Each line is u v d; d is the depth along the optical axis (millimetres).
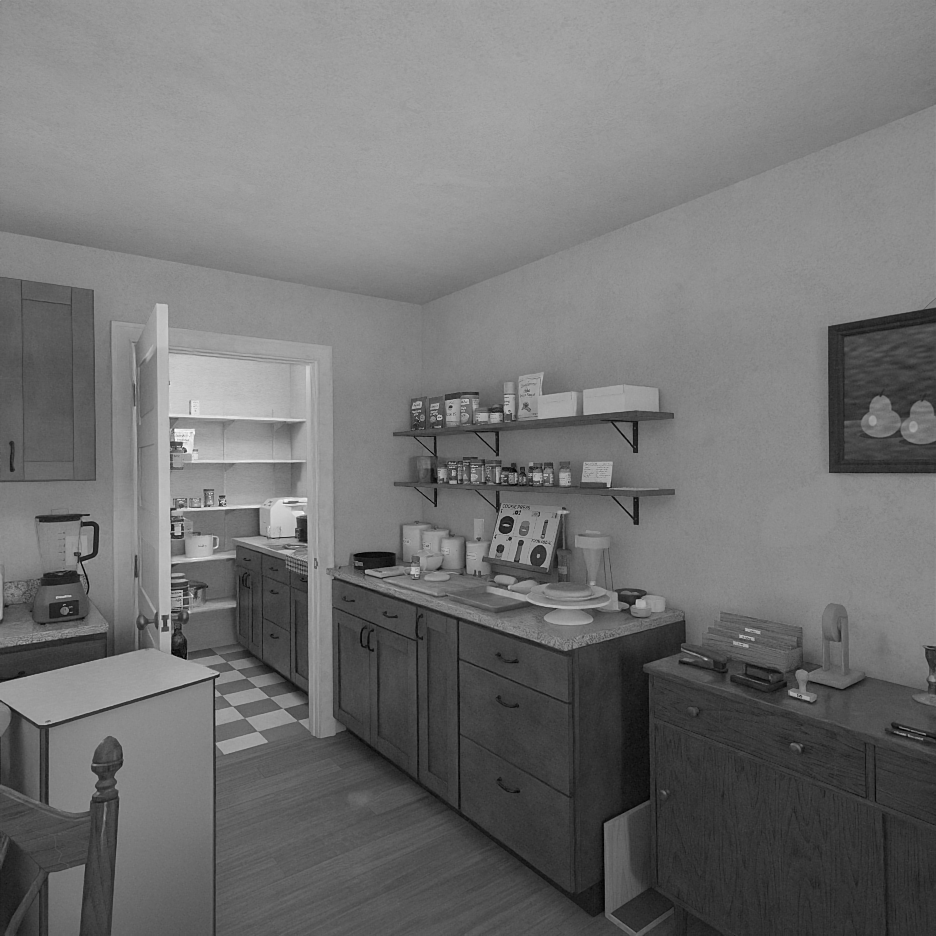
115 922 1604
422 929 1999
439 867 2300
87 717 1552
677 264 2374
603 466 2516
